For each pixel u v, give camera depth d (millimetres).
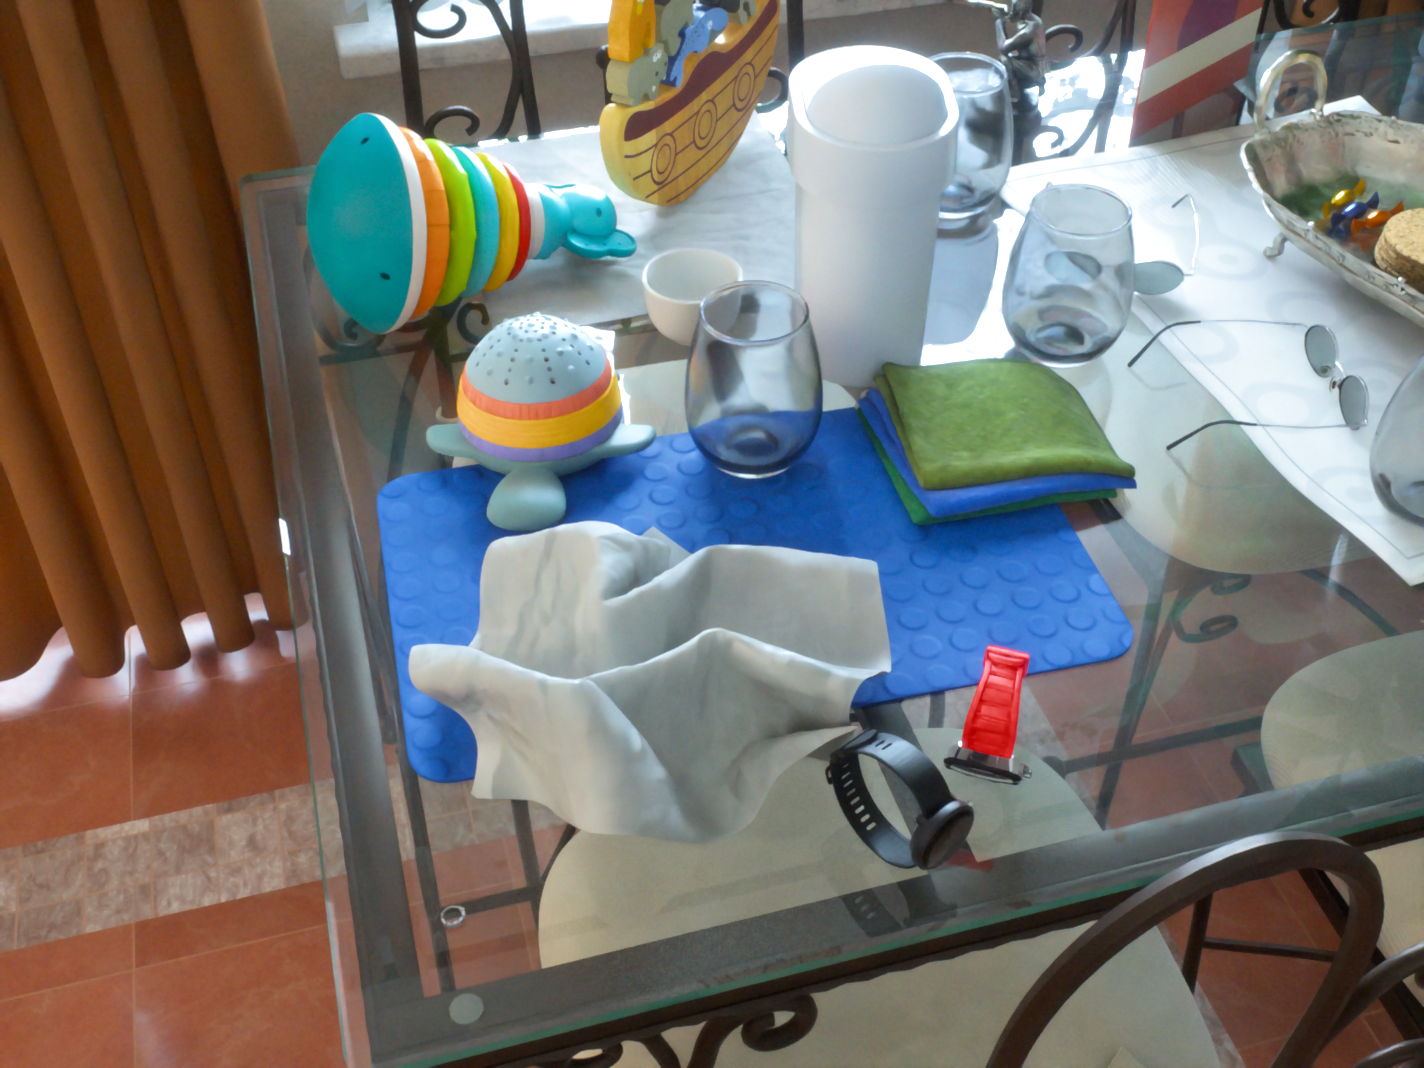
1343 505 1090
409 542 1062
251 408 1802
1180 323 1197
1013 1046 614
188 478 1805
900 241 1107
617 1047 872
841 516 1080
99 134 1527
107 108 1607
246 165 1618
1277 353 1220
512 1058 833
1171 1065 1043
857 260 1115
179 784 1867
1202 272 1302
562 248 1331
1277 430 1150
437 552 1055
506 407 1067
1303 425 1154
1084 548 1056
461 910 848
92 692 1974
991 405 1130
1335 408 1169
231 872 1776
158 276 1742
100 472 1756
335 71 1721
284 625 2011
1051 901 857
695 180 1389
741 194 1392
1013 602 1019
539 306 1268
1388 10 1865
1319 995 686
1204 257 1319
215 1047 1619
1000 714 862
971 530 1070
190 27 1521
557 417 1070
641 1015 841
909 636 997
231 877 1771
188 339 1802
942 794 823
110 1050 1617
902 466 1098
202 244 1649
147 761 1893
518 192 1229
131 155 1646
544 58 1777
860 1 1761
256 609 2080
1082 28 1943
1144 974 1092
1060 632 999
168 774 1878
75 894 1755
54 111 1499
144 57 1505
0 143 1496
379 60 1654
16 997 1662
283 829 1819
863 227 1096
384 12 1712
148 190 1598
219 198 1728
